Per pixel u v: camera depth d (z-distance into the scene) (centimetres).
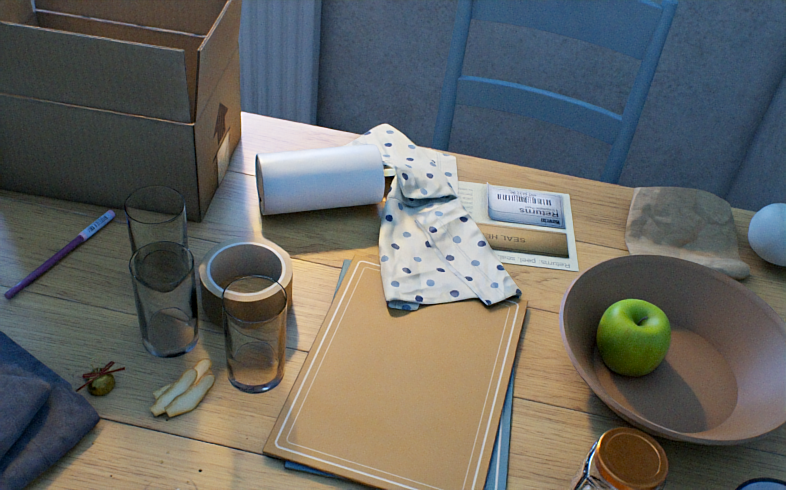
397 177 108.3
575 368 85.7
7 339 88.2
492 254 103.2
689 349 95.7
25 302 92.9
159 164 98.9
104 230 102.0
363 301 96.3
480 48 185.6
